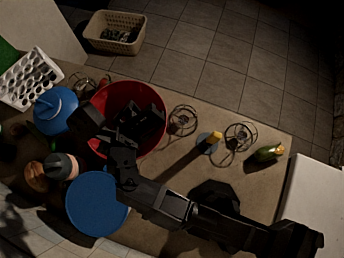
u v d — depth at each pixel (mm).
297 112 1728
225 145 730
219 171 709
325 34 1979
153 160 714
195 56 1824
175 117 749
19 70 611
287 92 1770
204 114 754
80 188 524
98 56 1811
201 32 1892
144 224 665
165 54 1823
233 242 251
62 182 688
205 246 651
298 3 2079
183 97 767
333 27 1968
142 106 721
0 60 703
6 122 734
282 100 1749
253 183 701
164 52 1827
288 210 727
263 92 1761
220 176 705
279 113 1720
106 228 503
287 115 1718
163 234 658
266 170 712
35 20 1010
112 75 783
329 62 1881
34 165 631
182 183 698
